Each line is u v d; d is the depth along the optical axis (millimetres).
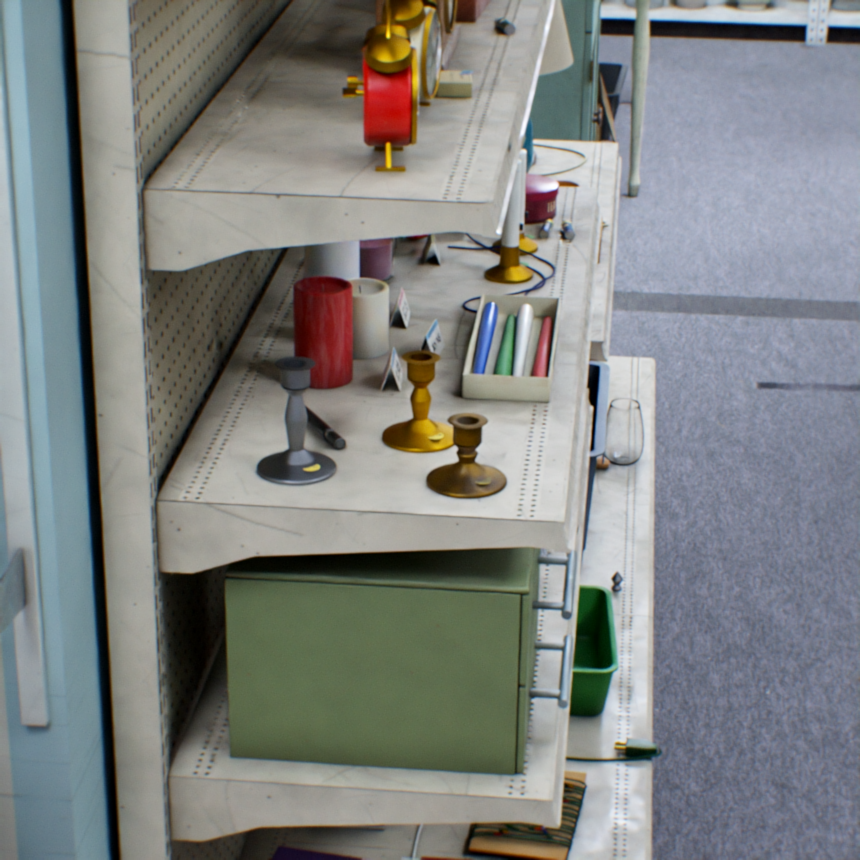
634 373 4486
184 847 2441
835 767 3358
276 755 2292
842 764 3367
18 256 1891
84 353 2075
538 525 2105
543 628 2583
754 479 4387
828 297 5455
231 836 2753
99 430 2085
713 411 4728
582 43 4991
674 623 3798
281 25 2682
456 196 1995
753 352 5076
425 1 2286
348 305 2396
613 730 3138
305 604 2215
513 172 2183
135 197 1985
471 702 2243
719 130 6991
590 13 4963
